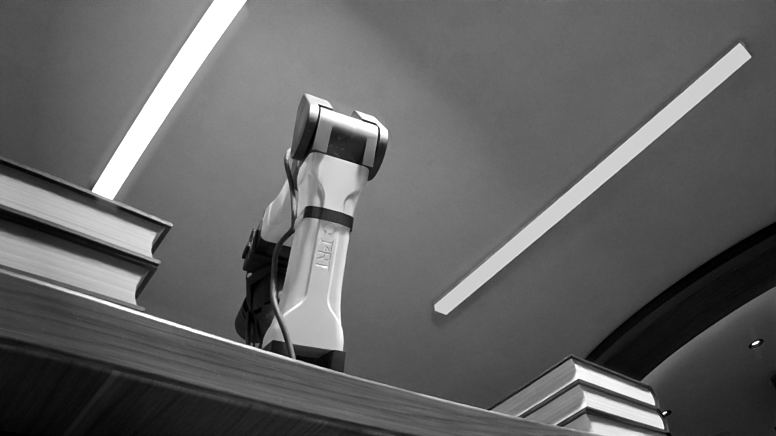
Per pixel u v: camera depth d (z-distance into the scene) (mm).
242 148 2526
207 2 2079
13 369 187
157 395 217
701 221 3752
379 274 3284
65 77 2084
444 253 3311
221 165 2550
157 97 2185
